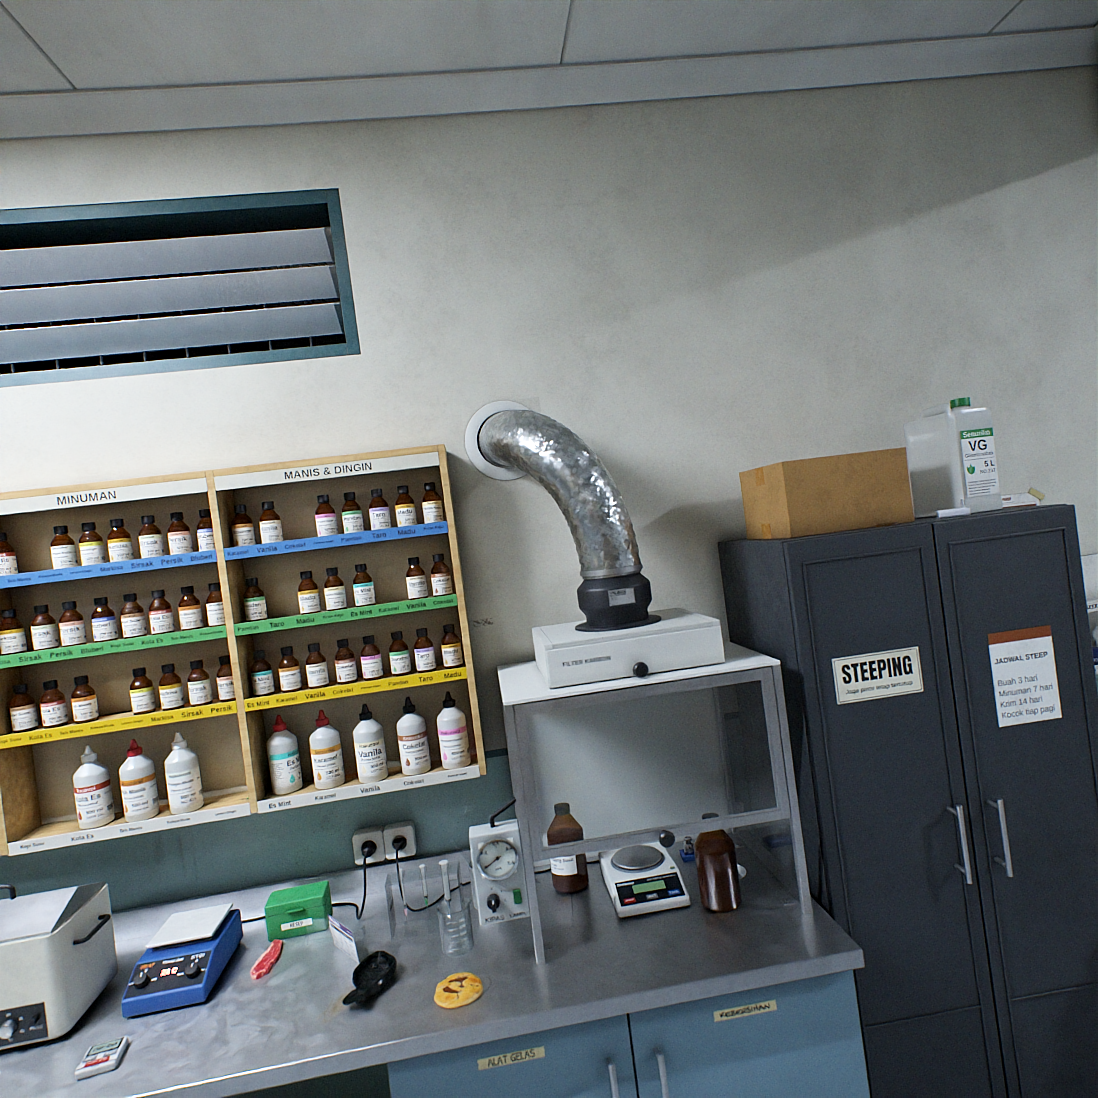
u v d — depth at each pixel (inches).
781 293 80.84
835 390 81.51
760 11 71.67
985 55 82.21
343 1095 75.95
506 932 64.87
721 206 80.12
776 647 67.44
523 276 77.85
